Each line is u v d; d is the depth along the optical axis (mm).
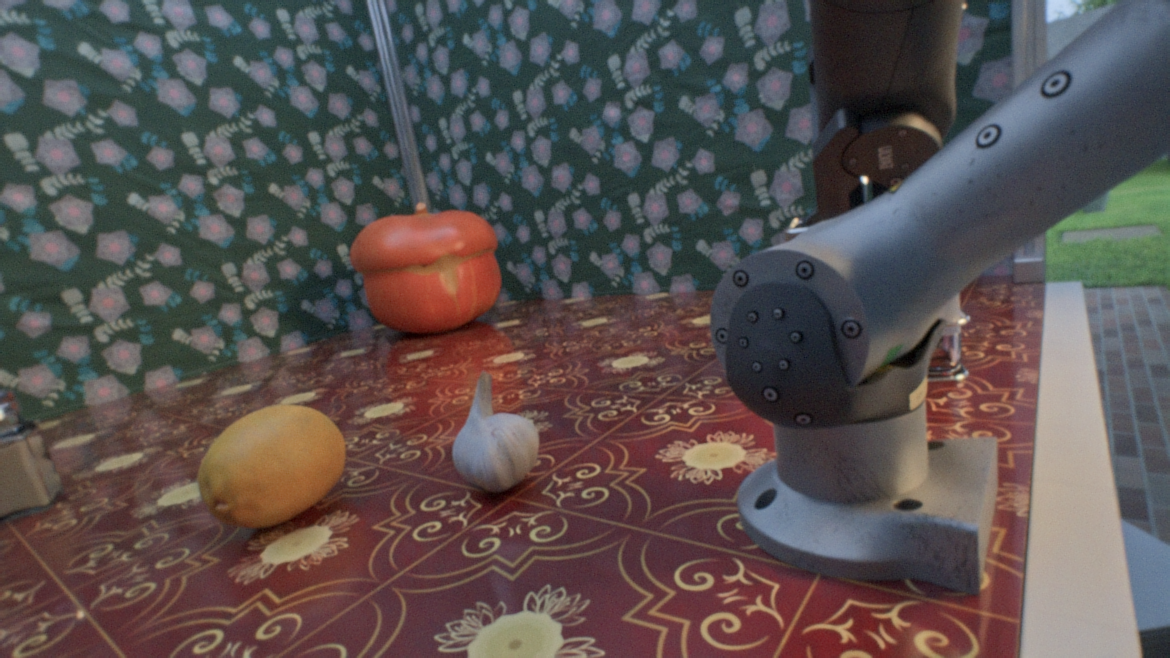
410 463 445
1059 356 444
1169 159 11894
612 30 950
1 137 813
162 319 961
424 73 1234
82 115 880
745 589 244
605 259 1083
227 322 1037
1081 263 4414
